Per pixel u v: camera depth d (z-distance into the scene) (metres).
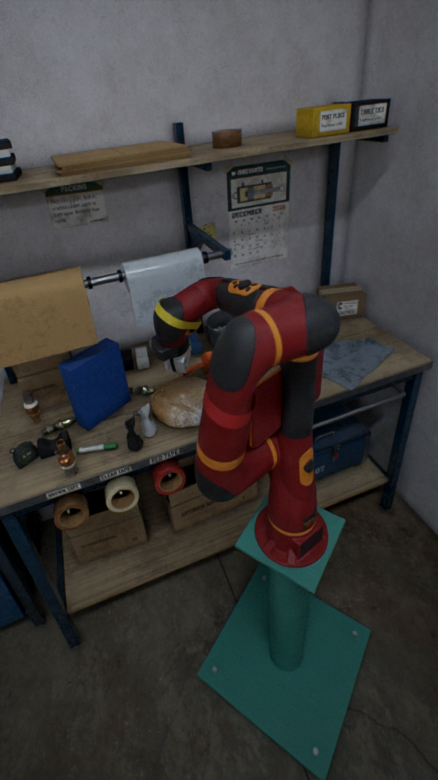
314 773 1.273
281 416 0.925
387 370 1.523
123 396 1.475
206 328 1.922
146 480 2.046
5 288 1.122
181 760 1.336
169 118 1.481
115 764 1.343
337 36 1.551
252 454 0.939
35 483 1.221
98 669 1.572
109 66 1.347
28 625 1.731
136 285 1.232
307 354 0.711
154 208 1.611
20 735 1.428
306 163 1.746
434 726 1.348
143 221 1.619
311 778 1.274
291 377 0.844
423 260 1.586
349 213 1.930
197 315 1.045
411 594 1.693
